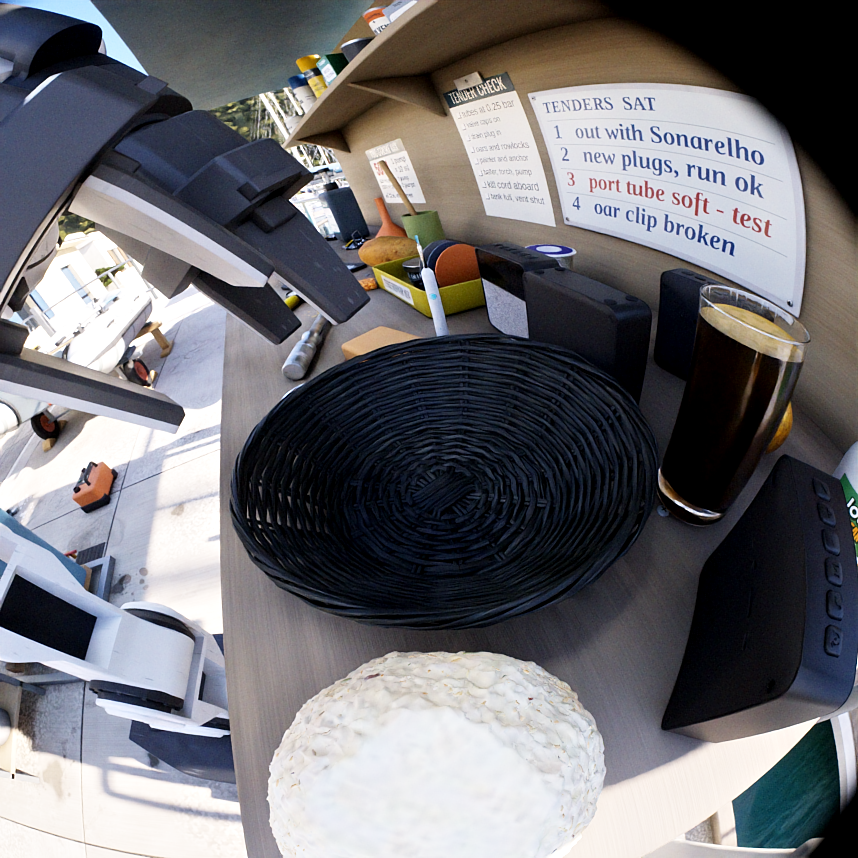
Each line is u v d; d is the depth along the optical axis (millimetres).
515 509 224
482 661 103
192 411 2426
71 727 1137
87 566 1678
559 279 206
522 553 204
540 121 228
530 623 179
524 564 183
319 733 95
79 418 3359
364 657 203
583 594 176
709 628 108
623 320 164
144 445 2359
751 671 59
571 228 362
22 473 3064
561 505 209
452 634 194
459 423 291
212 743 817
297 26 278
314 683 202
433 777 72
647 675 130
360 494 281
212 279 171
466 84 258
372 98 447
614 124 139
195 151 91
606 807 95
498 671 96
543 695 85
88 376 87
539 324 257
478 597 160
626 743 113
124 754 1010
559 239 404
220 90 629
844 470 60
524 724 76
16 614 380
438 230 593
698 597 136
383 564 237
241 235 117
